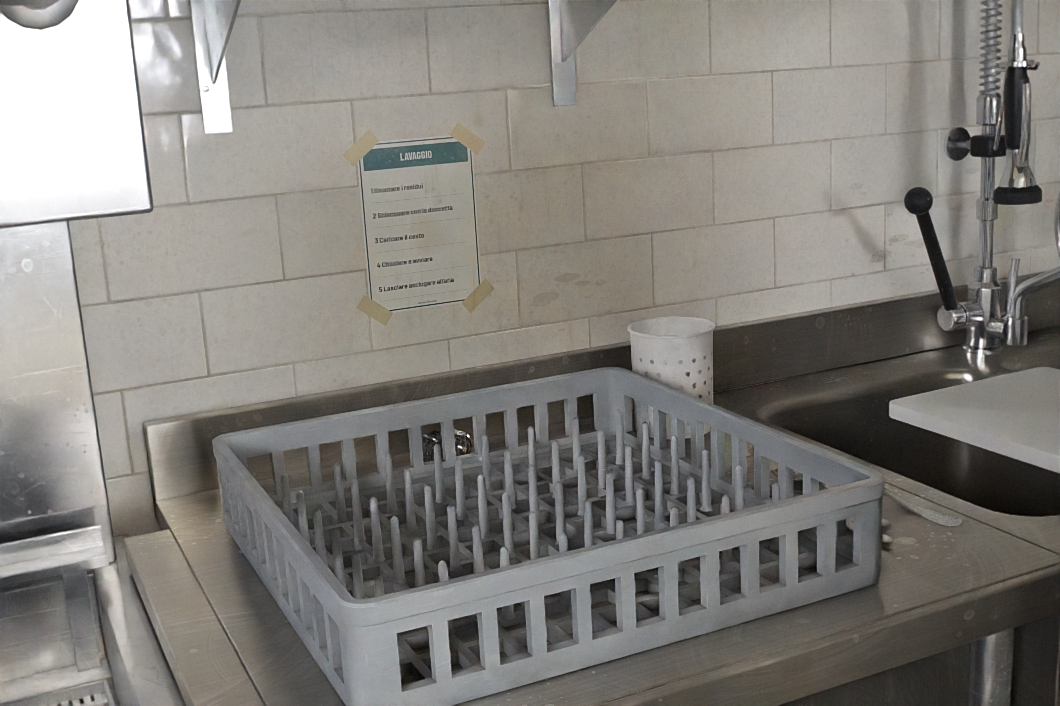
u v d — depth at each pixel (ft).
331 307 4.939
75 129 2.254
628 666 3.237
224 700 3.175
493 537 4.054
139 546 4.249
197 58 4.518
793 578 3.476
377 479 4.615
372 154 4.880
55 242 4.134
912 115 6.008
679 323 5.285
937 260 5.685
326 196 4.845
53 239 4.129
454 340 5.196
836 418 5.641
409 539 4.077
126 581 4.249
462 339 5.210
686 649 3.310
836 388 5.677
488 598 3.064
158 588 3.892
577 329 5.437
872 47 5.829
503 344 5.296
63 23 2.211
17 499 4.238
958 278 6.337
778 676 3.251
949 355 6.136
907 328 6.148
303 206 4.813
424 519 4.246
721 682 3.171
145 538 4.320
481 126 5.065
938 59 6.015
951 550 3.836
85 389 4.266
